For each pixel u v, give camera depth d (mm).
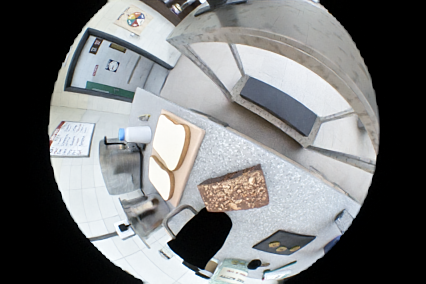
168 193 186
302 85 697
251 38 124
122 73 1710
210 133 170
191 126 171
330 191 55
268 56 873
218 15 132
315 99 623
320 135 596
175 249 70
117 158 210
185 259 56
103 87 1296
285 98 619
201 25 155
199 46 1432
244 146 141
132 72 1974
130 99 1361
